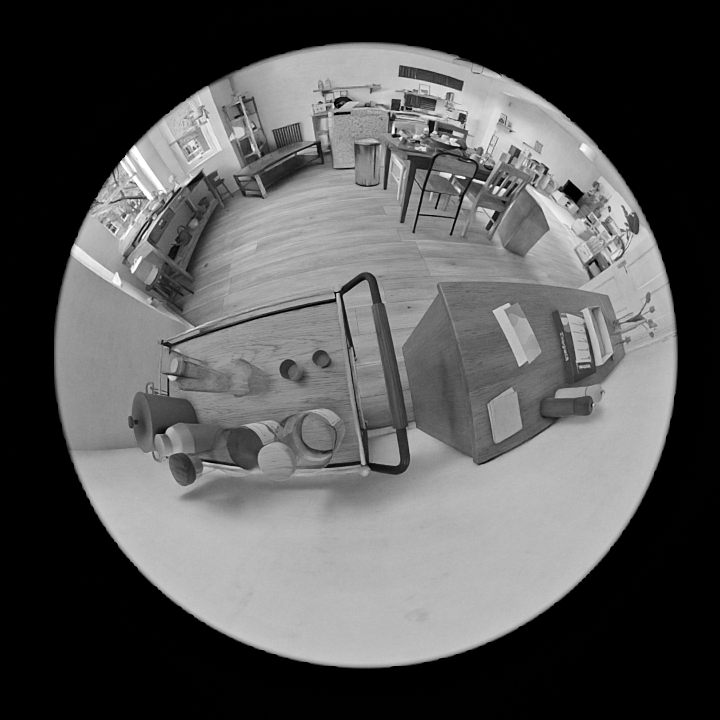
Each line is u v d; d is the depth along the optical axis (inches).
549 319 16.58
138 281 33.63
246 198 67.51
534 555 2.22
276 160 51.26
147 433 8.02
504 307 16.65
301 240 56.75
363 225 58.14
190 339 17.57
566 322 15.09
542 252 60.12
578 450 6.88
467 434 15.99
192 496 9.50
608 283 27.90
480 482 10.71
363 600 2.89
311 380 16.63
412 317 50.05
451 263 54.61
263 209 63.09
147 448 7.76
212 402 15.95
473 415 14.37
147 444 7.81
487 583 2.20
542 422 13.87
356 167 56.10
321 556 5.95
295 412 15.98
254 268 54.48
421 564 4.70
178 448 8.54
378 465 12.91
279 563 4.90
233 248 57.58
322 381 16.61
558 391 14.04
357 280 15.29
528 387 14.78
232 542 5.57
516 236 49.45
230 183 64.16
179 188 29.28
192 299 52.73
